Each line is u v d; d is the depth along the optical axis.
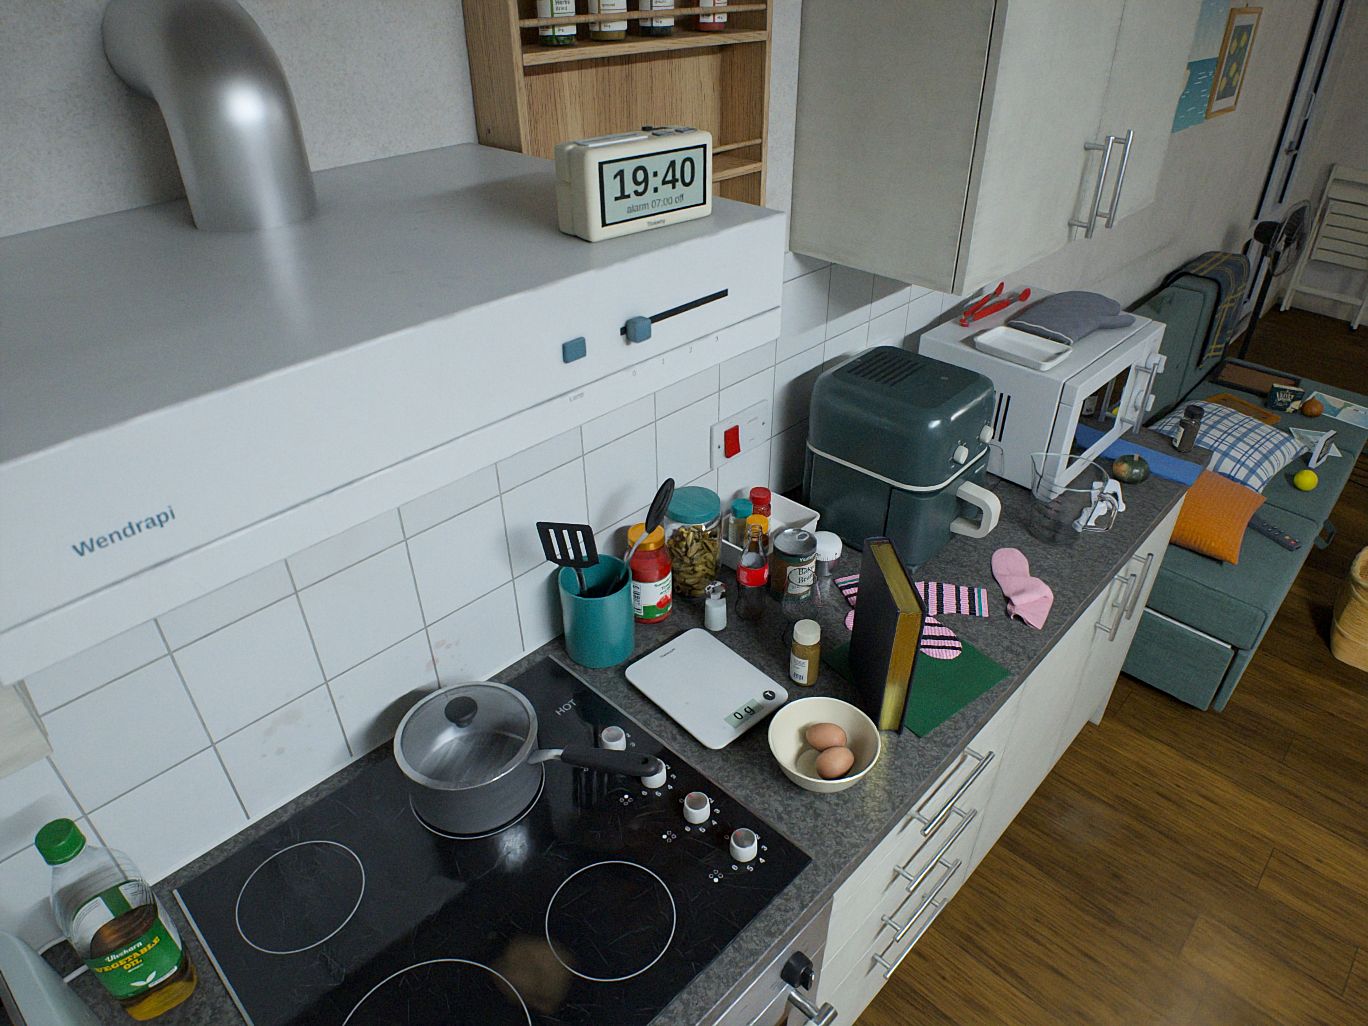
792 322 1.538
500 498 1.197
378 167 0.854
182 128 0.625
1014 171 1.237
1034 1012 1.732
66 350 0.470
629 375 0.633
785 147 1.354
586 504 1.331
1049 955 1.835
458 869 1.032
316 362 0.454
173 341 0.477
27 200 0.685
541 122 1.013
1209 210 3.331
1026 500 1.721
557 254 0.600
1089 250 2.506
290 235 0.653
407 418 0.509
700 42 1.036
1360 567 2.688
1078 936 1.869
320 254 0.609
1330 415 3.031
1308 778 2.212
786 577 1.427
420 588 1.155
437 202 0.728
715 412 1.477
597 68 1.039
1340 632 2.560
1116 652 2.109
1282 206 4.586
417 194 0.754
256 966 0.925
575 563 1.189
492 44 0.881
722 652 1.335
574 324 0.575
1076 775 2.245
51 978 0.753
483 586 1.239
